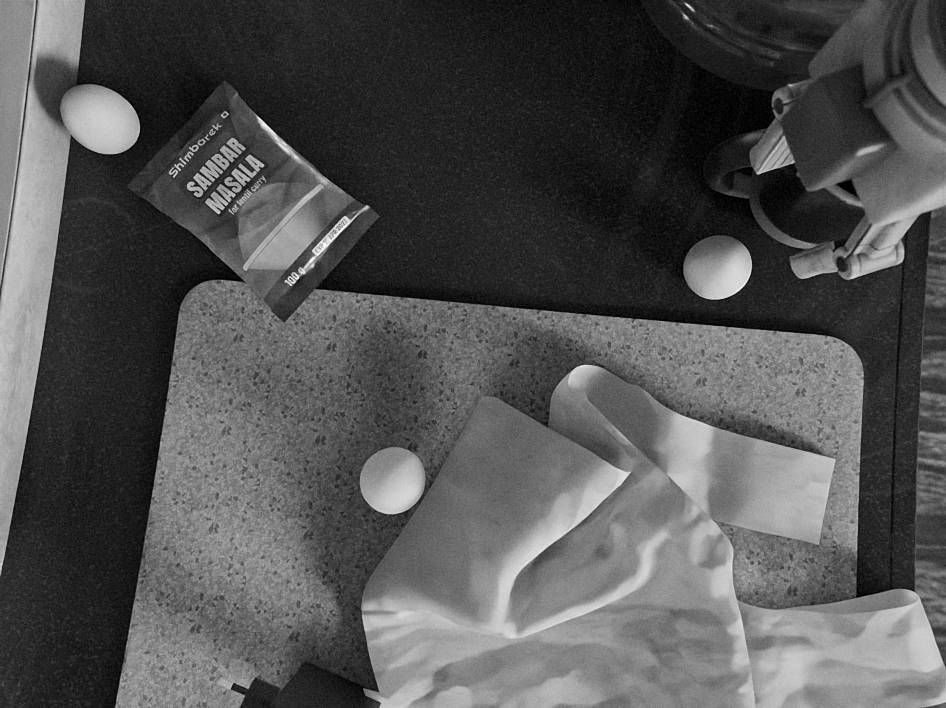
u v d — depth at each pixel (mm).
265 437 548
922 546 1330
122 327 562
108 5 583
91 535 550
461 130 569
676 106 566
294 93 575
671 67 569
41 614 546
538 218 562
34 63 534
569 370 547
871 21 283
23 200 531
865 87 281
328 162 569
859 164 291
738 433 540
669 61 569
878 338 548
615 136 566
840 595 529
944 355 1356
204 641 537
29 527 551
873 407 544
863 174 309
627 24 573
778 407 541
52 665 543
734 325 551
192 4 582
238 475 546
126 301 564
